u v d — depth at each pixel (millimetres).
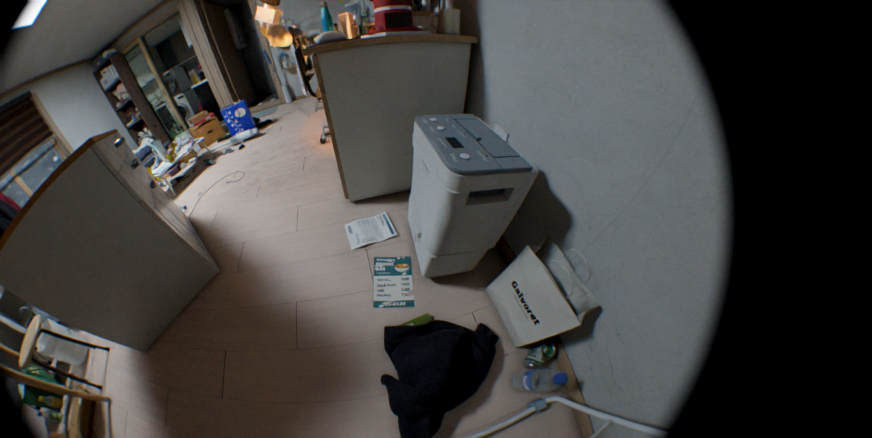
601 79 185
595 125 240
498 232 476
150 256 566
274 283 793
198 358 584
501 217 427
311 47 495
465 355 460
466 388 381
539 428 271
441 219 448
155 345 614
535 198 491
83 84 1214
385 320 632
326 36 501
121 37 1326
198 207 1297
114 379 463
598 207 278
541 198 466
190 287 754
